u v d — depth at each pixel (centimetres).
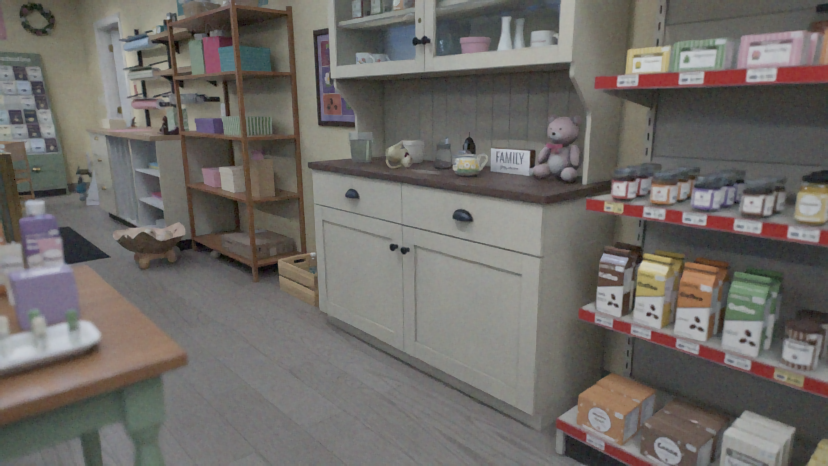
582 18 170.9
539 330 184.4
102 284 126.0
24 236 121.9
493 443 189.5
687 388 191.0
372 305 254.0
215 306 320.1
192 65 405.6
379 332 252.1
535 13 214.4
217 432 197.4
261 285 356.3
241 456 183.9
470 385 219.0
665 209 150.6
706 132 172.6
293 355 256.8
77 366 86.7
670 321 164.7
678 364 191.9
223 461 181.5
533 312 182.7
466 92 247.2
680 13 172.5
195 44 396.6
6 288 112.9
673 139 180.3
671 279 158.4
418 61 221.8
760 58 130.2
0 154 221.8
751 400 176.2
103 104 712.8
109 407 89.6
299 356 255.7
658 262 158.8
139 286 356.7
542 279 179.9
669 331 158.8
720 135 169.8
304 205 376.2
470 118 248.0
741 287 142.8
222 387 228.6
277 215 408.3
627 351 204.5
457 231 203.1
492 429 197.6
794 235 129.3
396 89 282.2
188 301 328.6
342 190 255.2
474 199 194.0
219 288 351.3
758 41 129.9
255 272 360.6
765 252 166.0
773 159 160.5
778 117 157.9
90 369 85.7
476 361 208.3
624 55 191.5
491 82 235.7
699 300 150.0
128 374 85.8
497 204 186.5
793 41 125.1
